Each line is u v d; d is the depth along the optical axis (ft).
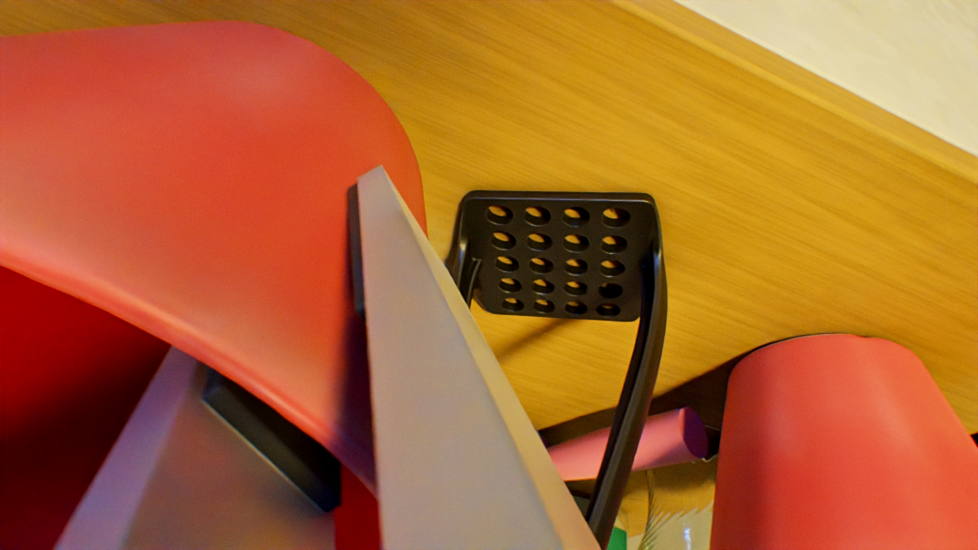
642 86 0.513
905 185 0.552
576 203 0.616
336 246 0.214
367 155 0.304
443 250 0.745
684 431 0.851
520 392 1.034
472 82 0.538
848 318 0.723
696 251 0.671
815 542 0.580
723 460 0.758
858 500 0.585
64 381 0.395
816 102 0.500
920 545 0.541
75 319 0.413
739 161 0.561
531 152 0.593
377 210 0.188
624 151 0.573
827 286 0.682
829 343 0.732
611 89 0.520
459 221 0.695
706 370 0.874
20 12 0.557
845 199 0.577
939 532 0.547
